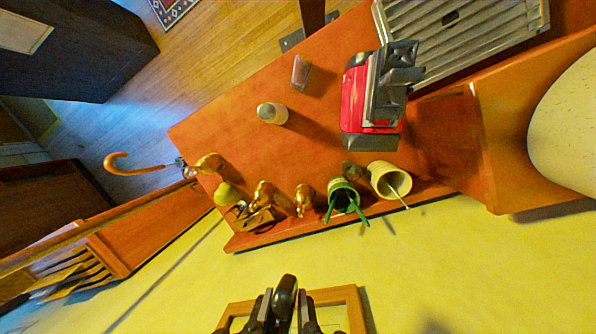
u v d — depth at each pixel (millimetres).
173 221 973
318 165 422
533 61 159
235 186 489
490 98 174
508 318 162
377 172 334
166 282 539
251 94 391
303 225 412
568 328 143
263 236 448
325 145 402
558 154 151
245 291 349
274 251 434
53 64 991
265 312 102
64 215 1542
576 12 262
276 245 456
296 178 445
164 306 426
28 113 1685
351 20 313
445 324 178
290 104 384
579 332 139
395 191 347
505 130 181
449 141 254
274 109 302
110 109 1503
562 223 214
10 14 717
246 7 1063
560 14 266
